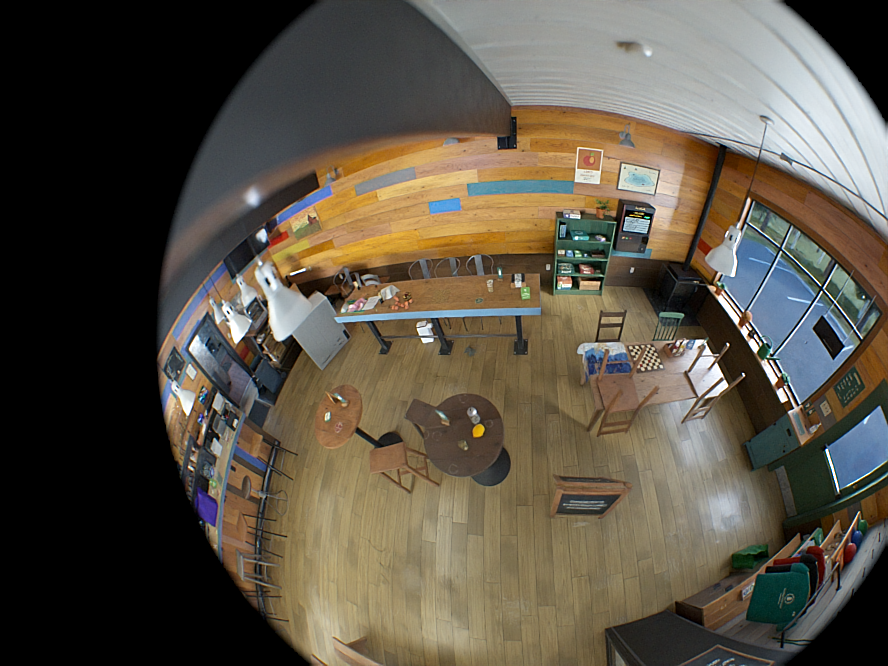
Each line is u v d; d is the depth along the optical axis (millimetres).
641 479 2179
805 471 1360
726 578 1068
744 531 1485
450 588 1278
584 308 4145
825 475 1000
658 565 1474
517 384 3028
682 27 213
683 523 1760
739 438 2381
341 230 3110
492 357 3319
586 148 2767
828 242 1116
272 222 2282
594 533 1799
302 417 2181
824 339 1318
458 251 3905
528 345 3502
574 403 2863
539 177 3090
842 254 942
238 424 878
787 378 1842
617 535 1768
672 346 2414
